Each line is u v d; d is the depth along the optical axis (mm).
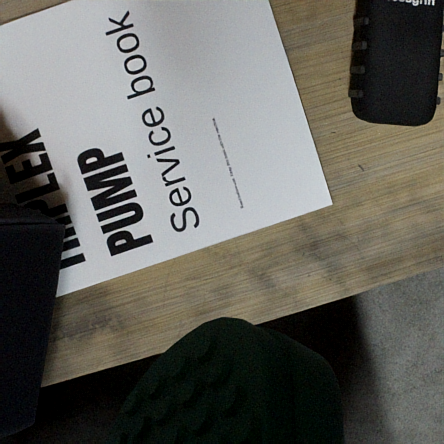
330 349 1382
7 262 344
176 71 394
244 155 404
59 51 388
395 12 374
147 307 420
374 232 422
